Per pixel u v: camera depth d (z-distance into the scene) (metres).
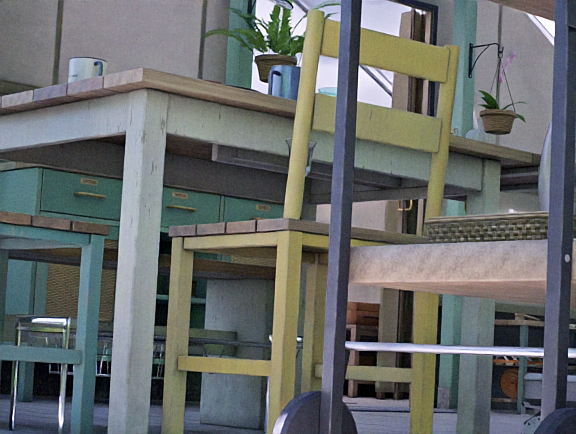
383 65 2.788
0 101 3.192
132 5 6.248
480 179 3.528
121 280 2.838
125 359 2.799
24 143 3.188
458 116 7.411
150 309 2.833
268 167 3.570
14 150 3.433
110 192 5.304
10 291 5.149
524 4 2.242
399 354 7.468
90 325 2.962
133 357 2.800
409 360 7.620
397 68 2.811
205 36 6.291
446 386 7.267
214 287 4.199
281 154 3.102
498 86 7.882
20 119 3.213
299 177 2.671
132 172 2.850
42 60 5.927
